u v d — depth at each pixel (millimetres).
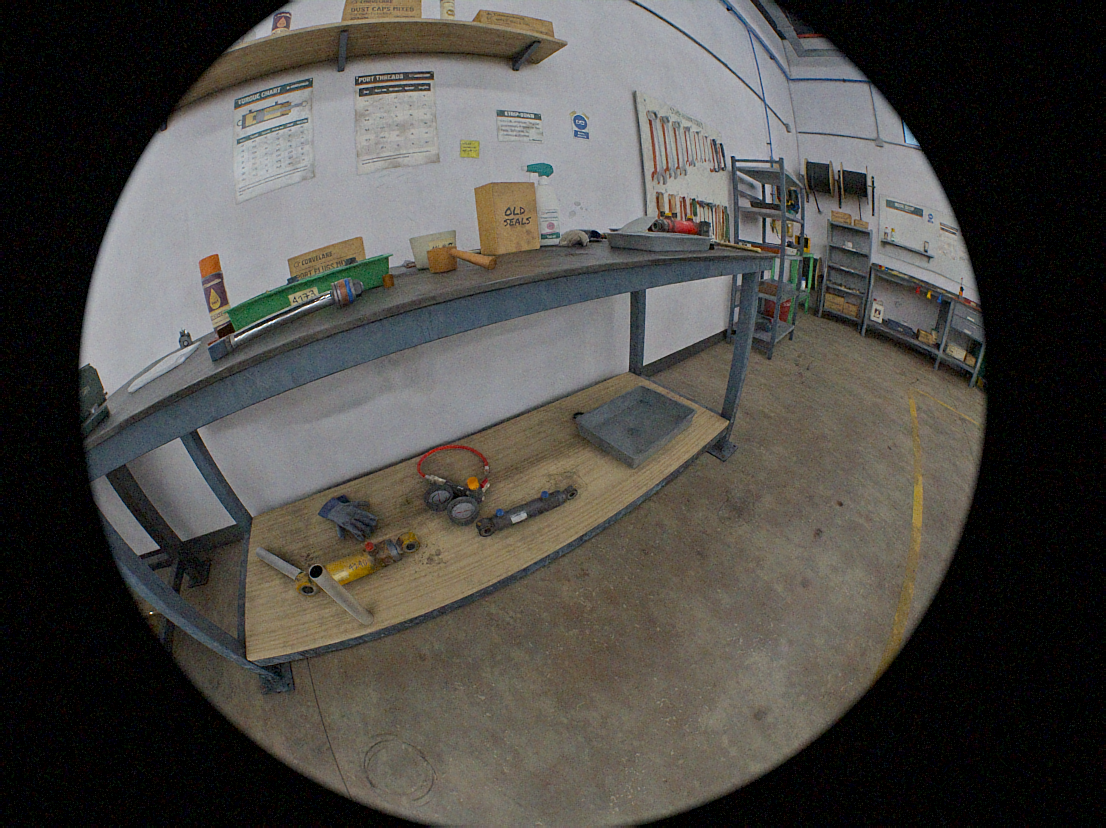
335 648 536
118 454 156
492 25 578
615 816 196
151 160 286
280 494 1017
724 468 1222
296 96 532
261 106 476
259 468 936
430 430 1330
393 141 810
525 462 1155
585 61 972
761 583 714
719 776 224
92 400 150
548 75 942
